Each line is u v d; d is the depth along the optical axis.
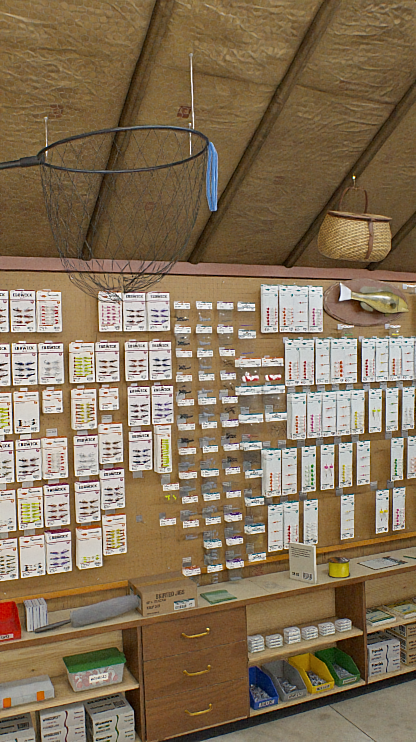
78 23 2.104
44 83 2.294
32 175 2.662
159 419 3.323
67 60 2.231
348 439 3.867
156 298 3.329
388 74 2.595
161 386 3.323
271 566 3.665
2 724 2.929
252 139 2.774
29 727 2.899
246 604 3.228
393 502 3.894
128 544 3.310
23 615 3.115
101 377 3.215
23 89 2.297
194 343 3.487
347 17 2.319
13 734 2.841
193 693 3.111
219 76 2.428
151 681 3.028
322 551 3.765
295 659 3.647
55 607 3.178
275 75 2.480
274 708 3.303
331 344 3.744
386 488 3.971
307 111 2.698
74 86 2.335
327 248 3.027
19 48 2.144
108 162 2.717
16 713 2.801
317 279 3.840
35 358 3.085
